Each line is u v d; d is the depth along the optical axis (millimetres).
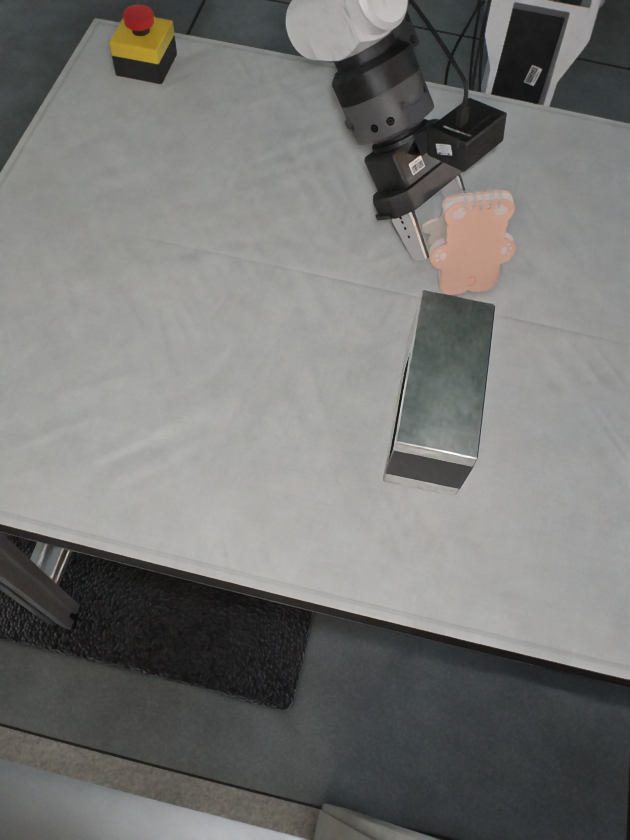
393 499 744
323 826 1123
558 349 835
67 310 829
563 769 1357
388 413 788
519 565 718
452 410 684
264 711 1381
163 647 1414
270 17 2306
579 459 774
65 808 1288
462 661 1439
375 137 740
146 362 803
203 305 840
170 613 1444
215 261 870
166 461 751
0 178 914
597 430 790
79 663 1404
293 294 853
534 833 1306
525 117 1008
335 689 1405
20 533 729
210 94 999
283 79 1020
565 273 886
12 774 1309
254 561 708
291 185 930
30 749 1333
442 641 709
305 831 1294
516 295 867
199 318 832
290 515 731
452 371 703
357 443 770
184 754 1341
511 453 773
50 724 1352
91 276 852
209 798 1311
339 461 760
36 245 869
